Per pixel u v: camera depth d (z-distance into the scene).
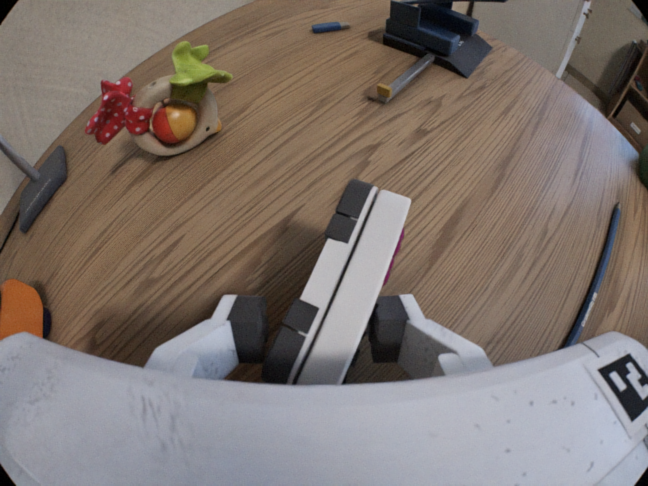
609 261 0.146
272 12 0.327
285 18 0.310
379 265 0.089
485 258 0.160
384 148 0.198
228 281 0.167
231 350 0.083
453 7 0.761
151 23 0.294
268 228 0.179
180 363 0.061
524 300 0.146
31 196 0.214
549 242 0.159
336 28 0.277
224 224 0.183
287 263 0.169
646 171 0.157
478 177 0.183
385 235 0.093
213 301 0.163
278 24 0.303
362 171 0.191
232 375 0.145
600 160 0.184
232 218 0.185
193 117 0.186
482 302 0.149
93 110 0.283
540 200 0.172
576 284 0.145
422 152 0.194
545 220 0.165
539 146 0.192
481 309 0.148
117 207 0.201
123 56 0.302
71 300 0.170
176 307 0.163
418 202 0.178
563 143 0.193
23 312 0.131
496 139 0.196
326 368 0.078
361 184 0.102
